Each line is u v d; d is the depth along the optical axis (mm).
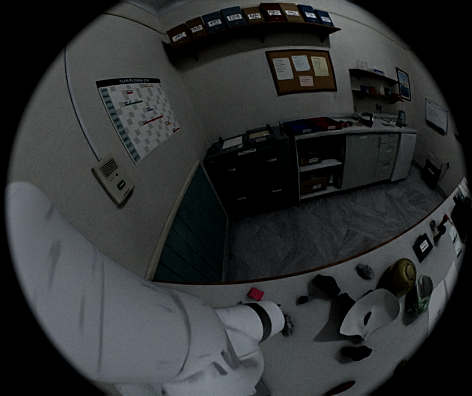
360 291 250
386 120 1080
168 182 810
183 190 932
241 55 990
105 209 377
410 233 253
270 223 1687
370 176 1362
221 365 53
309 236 1389
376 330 138
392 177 1286
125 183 458
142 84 569
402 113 761
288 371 164
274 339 250
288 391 109
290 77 1120
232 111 1451
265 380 157
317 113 1381
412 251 211
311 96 1249
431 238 165
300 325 257
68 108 166
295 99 1305
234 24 586
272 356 212
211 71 1120
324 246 1244
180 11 444
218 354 60
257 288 377
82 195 284
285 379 145
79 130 249
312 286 326
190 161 1148
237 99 1354
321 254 1198
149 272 497
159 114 765
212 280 1039
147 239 561
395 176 1258
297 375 145
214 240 1279
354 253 1051
